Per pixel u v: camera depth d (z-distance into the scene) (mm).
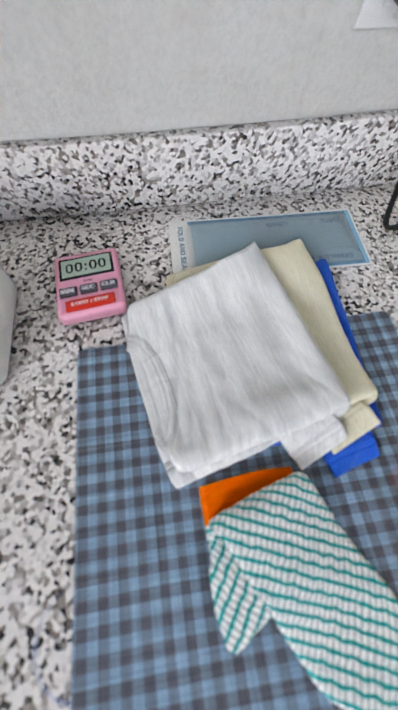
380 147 355
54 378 285
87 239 357
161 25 250
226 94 298
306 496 226
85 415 268
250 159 343
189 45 263
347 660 199
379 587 215
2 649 205
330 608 208
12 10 231
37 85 271
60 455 256
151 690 196
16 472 250
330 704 194
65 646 206
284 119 326
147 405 271
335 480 249
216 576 210
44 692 197
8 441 260
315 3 253
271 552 209
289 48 275
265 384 256
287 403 239
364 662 199
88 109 292
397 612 210
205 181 358
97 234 360
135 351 291
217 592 206
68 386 282
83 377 283
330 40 275
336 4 255
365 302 325
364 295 328
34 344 299
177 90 289
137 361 289
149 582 219
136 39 255
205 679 198
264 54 276
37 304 319
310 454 249
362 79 306
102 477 247
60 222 368
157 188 357
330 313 292
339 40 276
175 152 323
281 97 307
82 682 197
